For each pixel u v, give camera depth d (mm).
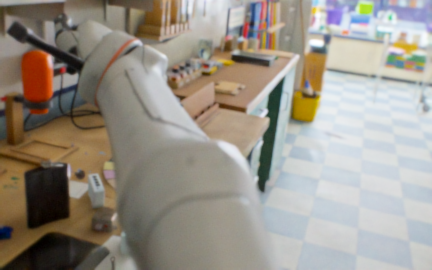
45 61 1179
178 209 205
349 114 5108
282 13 4492
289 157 3760
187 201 207
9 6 1281
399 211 3052
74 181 1145
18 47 1370
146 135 269
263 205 2955
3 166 1191
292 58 3078
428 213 3064
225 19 3290
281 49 4603
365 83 6708
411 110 5520
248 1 3915
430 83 6860
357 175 3546
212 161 225
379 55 6939
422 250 2630
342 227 2788
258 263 189
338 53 7129
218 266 184
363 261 2473
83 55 582
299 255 2469
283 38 4563
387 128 4753
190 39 2690
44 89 1198
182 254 190
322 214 2916
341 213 2952
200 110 1650
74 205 1042
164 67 507
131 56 458
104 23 1800
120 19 1912
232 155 236
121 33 483
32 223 934
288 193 3148
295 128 4473
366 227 2815
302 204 3017
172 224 202
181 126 296
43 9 1248
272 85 2384
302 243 2582
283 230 2692
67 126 1503
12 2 983
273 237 2612
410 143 4374
